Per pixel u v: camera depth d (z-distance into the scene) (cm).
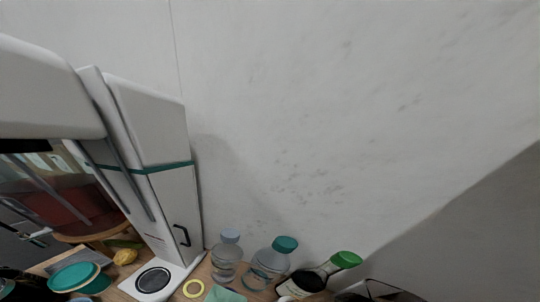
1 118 7.7
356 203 20.2
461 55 10.1
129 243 50.2
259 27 12.7
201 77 17.0
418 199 17.0
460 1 9.0
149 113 13.9
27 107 8.2
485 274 20.1
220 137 21.3
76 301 32.3
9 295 23.9
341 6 10.6
